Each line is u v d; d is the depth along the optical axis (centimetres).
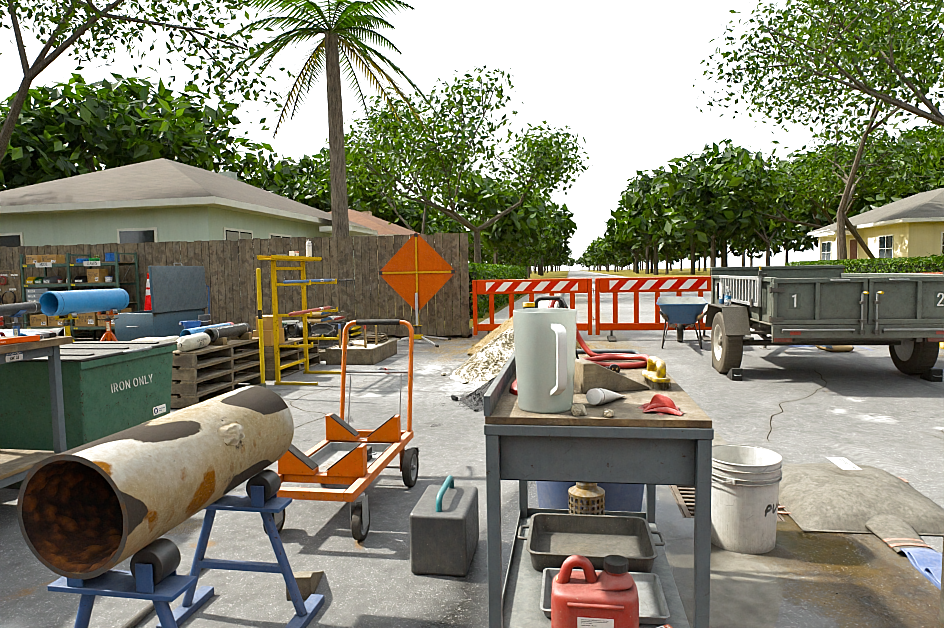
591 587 155.3
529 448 150.0
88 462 133.7
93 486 157.8
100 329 1172.4
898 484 291.2
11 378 324.2
